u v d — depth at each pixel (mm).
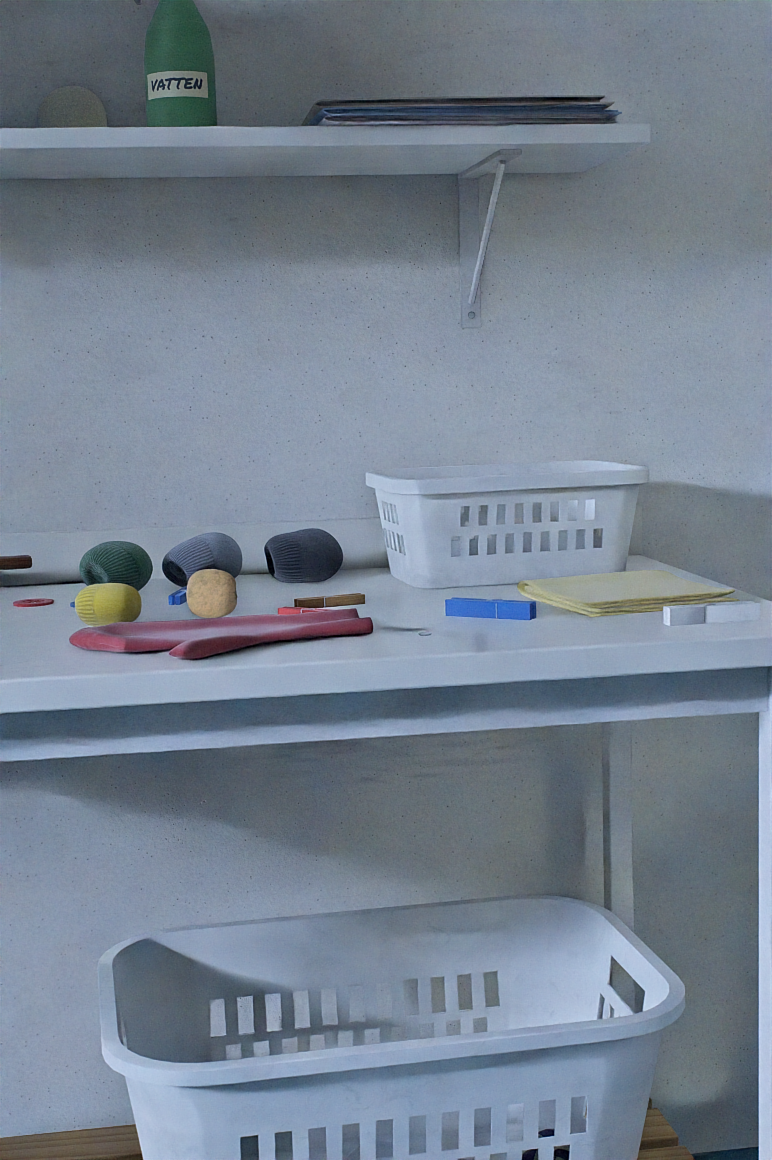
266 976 1844
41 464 1883
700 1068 2113
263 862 1985
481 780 2016
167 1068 1468
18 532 1889
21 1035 1964
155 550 1882
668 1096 2111
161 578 1888
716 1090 2120
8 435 1873
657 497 2006
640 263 1965
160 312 1883
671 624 1452
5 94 1825
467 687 1401
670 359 1986
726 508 2022
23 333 1861
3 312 1855
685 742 2052
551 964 1890
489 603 1524
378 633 1460
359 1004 2028
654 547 2013
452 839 2020
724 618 1462
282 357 1911
